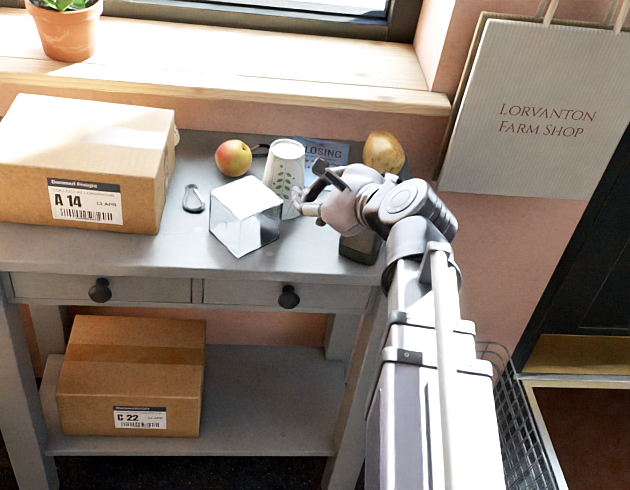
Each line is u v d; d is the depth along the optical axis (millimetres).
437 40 1228
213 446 1430
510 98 1185
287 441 1461
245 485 1591
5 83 1129
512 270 1593
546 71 1154
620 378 1971
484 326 1723
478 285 1619
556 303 1732
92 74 1143
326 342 1628
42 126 1027
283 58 1269
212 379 1549
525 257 1567
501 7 1157
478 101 1184
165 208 1097
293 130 1290
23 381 1198
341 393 1568
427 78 1278
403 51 1353
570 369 1926
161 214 1070
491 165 1280
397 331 623
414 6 1333
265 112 1260
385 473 511
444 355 561
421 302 665
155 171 986
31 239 1009
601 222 1554
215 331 1660
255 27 1338
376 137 1200
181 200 1117
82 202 1002
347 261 1064
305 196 971
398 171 1210
